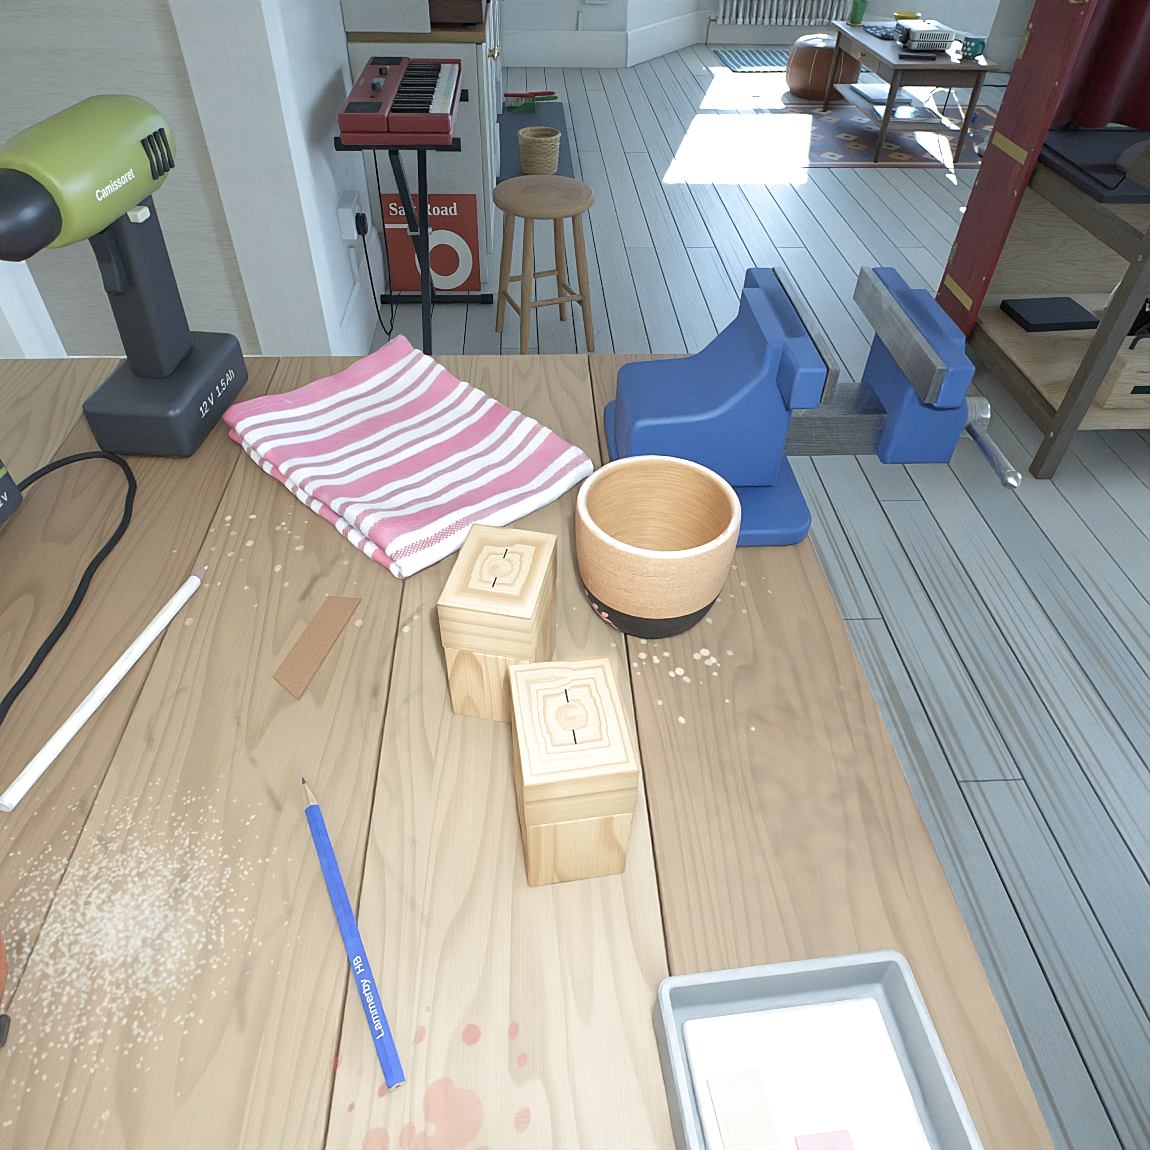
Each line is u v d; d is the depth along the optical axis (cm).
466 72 247.0
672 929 35.7
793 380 47.5
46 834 38.3
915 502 204.3
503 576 39.5
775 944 35.3
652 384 55.4
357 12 235.2
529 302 239.0
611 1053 32.1
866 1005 32.4
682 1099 28.4
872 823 39.6
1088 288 258.8
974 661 166.3
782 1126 29.4
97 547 52.9
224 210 183.9
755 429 53.2
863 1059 31.0
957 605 178.0
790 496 56.1
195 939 34.9
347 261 236.0
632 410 53.5
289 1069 31.4
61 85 168.2
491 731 43.1
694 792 40.7
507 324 269.5
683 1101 28.3
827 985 33.2
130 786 40.3
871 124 449.9
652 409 53.2
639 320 273.5
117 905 35.9
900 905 36.7
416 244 242.2
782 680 46.0
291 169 178.8
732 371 53.0
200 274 196.4
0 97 169.1
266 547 53.3
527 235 227.9
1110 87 215.1
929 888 37.3
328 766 41.3
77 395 66.2
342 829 38.8
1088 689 161.5
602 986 33.9
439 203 271.6
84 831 38.5
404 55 243.1
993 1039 32.7
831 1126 29.4
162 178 55.1
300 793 40.2
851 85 454.2
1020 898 130.1
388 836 38.6
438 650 47.1
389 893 36.6
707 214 346.3
